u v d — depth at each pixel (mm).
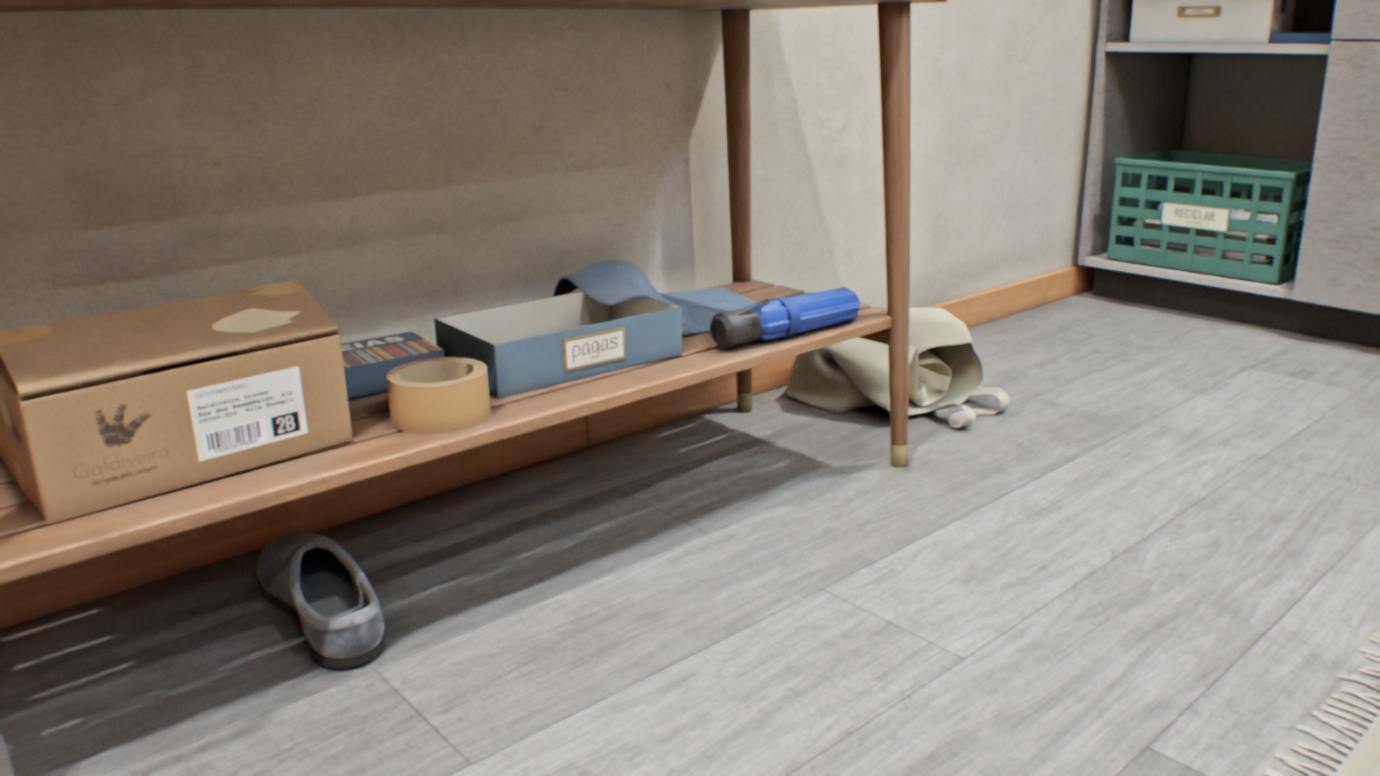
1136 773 841
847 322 1379
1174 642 1027
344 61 1197
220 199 1140
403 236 1298
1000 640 1039
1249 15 2064
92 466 825
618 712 937
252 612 1110
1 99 978
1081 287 2472
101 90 1035
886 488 1403
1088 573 1167
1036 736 892
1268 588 1123
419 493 1384
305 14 1155
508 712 938
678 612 1103
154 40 1058
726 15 1478
